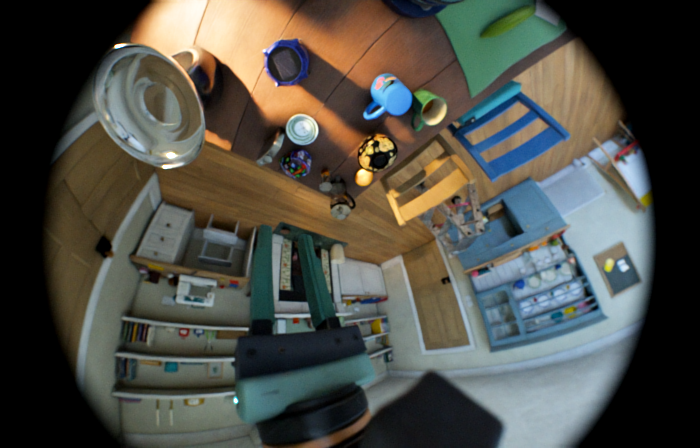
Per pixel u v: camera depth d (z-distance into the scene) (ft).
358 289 9.867
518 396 3.251
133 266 3.261
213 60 0.751
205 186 4.340
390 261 12.112
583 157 4.108
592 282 3.521
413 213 2.306
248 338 0.227
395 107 1.086
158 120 0.689
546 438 1.335
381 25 0.769
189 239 5.477
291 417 0.166
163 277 4.255
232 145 1.453
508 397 3.465
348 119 1.445
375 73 1.090
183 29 0.505
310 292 0.437
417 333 9.161
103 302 1.913
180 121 0.747
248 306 6.263
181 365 3.663
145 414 2.141
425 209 2.186
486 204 6.961
